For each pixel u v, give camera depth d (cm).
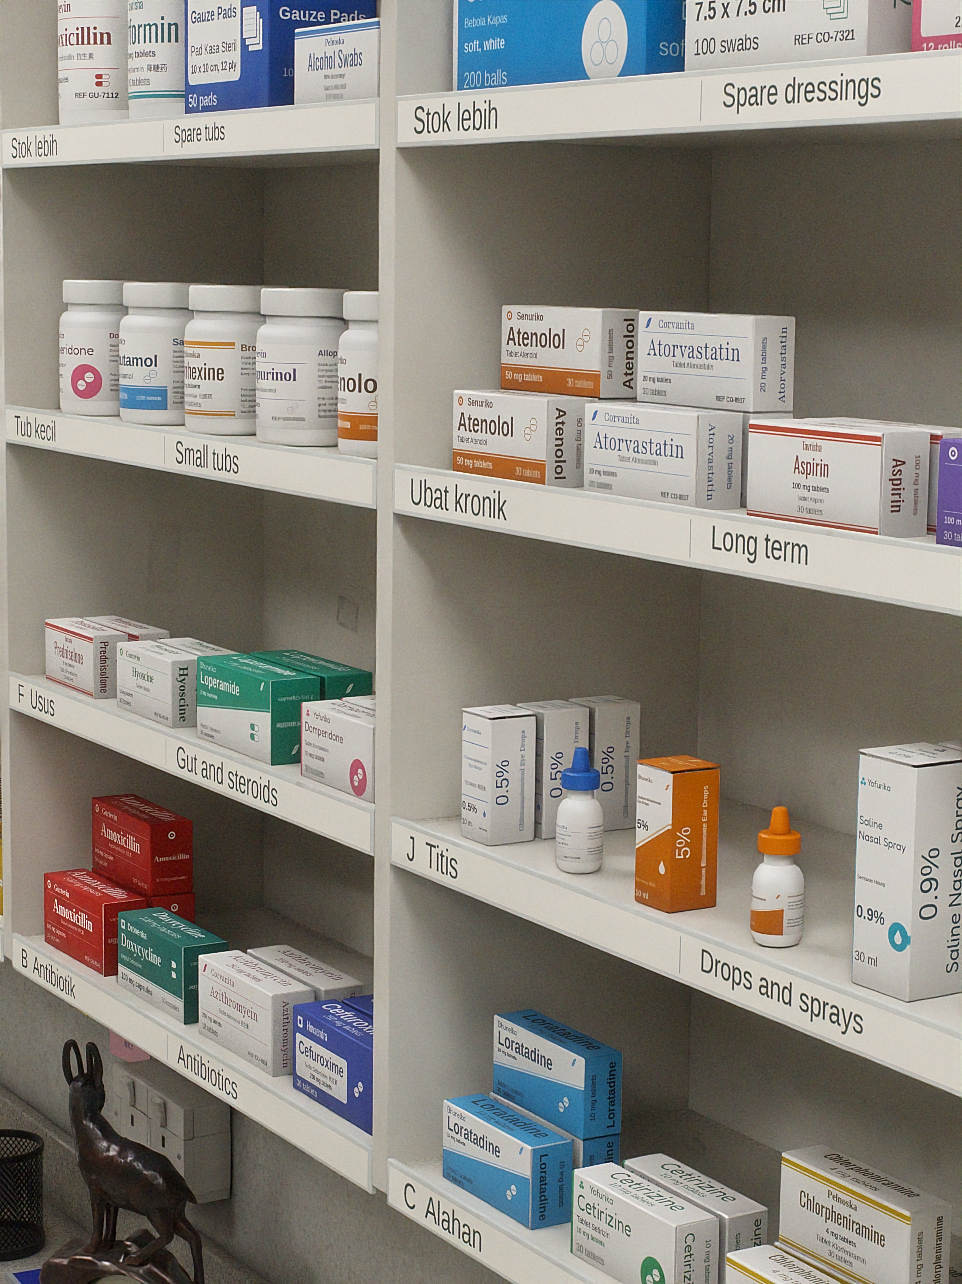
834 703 150.0
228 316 172.3
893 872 115.9
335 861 203.0
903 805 115.0
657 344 133.7
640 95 125.2
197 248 203.6
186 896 195.2
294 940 203.5
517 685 154.2
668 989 162.9
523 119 134.0
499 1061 151.7
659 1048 163.2
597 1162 145.5
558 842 139.0
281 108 156.4
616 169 153.1
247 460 163.2
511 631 153.5
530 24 136.2
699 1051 163.5
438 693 151.4
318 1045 164.1
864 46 113.9
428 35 145.5
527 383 144.3
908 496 115.7
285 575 207.1
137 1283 207.7
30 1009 262.1
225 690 172.1
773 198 151.8
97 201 198.9
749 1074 159.3
